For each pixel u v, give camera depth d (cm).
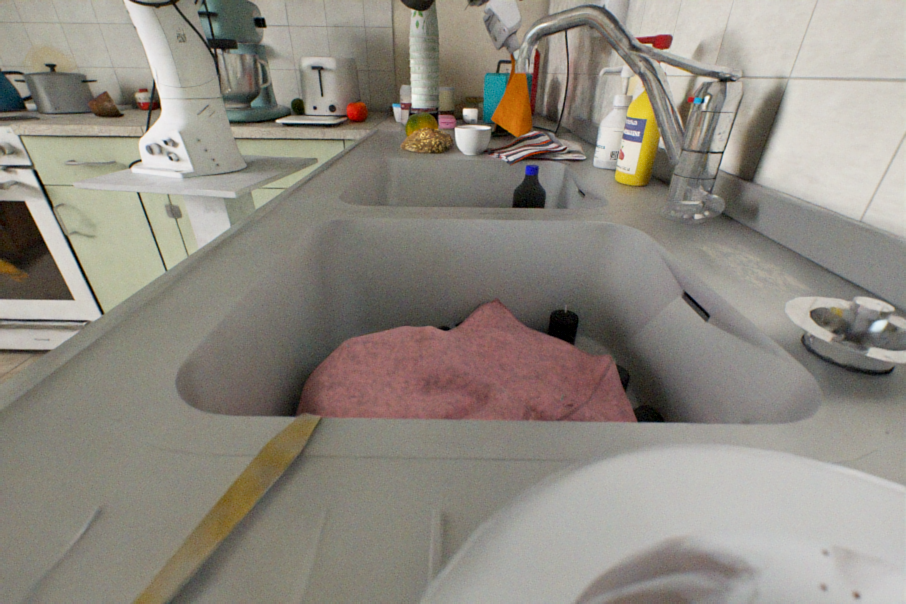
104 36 163.6
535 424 20.3
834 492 12.9
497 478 17.7
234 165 88.1
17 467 17.9
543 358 45.9
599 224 48.4
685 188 47.2
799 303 27.4
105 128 123.2
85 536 15.3
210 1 117.3
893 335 25.2
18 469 17.8
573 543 11.5
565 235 49.1
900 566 11.2
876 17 34.2
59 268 147.6
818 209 38.1
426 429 20.0
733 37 52.0
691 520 12.3
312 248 45.6
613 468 13.5
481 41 163.6
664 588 11.3
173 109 79.9
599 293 51.8
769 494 12.9
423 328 41.3
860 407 21.6
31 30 162.9
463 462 18.4
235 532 15.5
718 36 54.9
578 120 112.8
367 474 17.8
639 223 47.9
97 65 168.6
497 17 87.5
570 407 36.4
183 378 24.0
